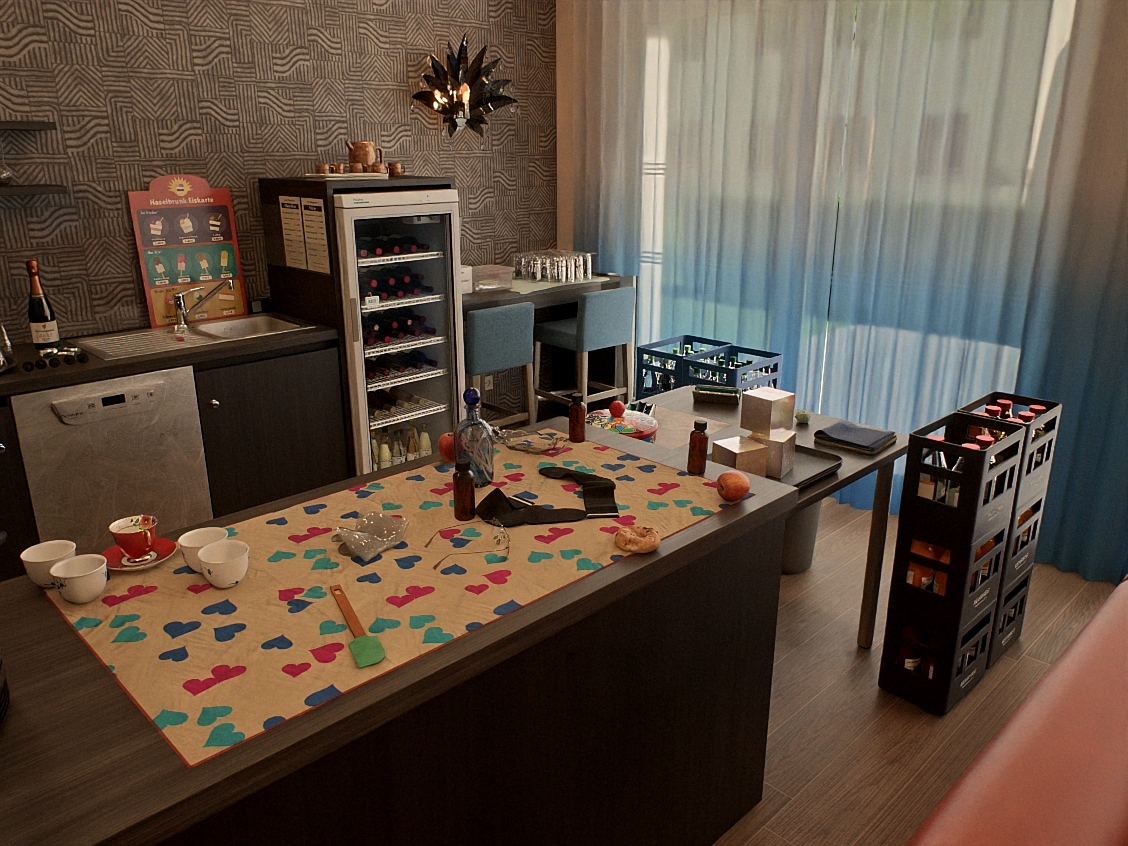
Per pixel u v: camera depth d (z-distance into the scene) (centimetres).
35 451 289.7
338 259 353.6
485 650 135.8
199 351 320.6
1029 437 255.4
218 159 369.7
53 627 141.1
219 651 134.2
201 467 331.7
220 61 361.6
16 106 315.1
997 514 249.5
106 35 330.3
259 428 345.3
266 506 188.1
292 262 374.9
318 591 152.1
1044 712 100.8
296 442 358.3
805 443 266.2
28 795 104.7
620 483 200.2
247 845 114.6
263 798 114.7
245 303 386.4
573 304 514.8
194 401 324.1
